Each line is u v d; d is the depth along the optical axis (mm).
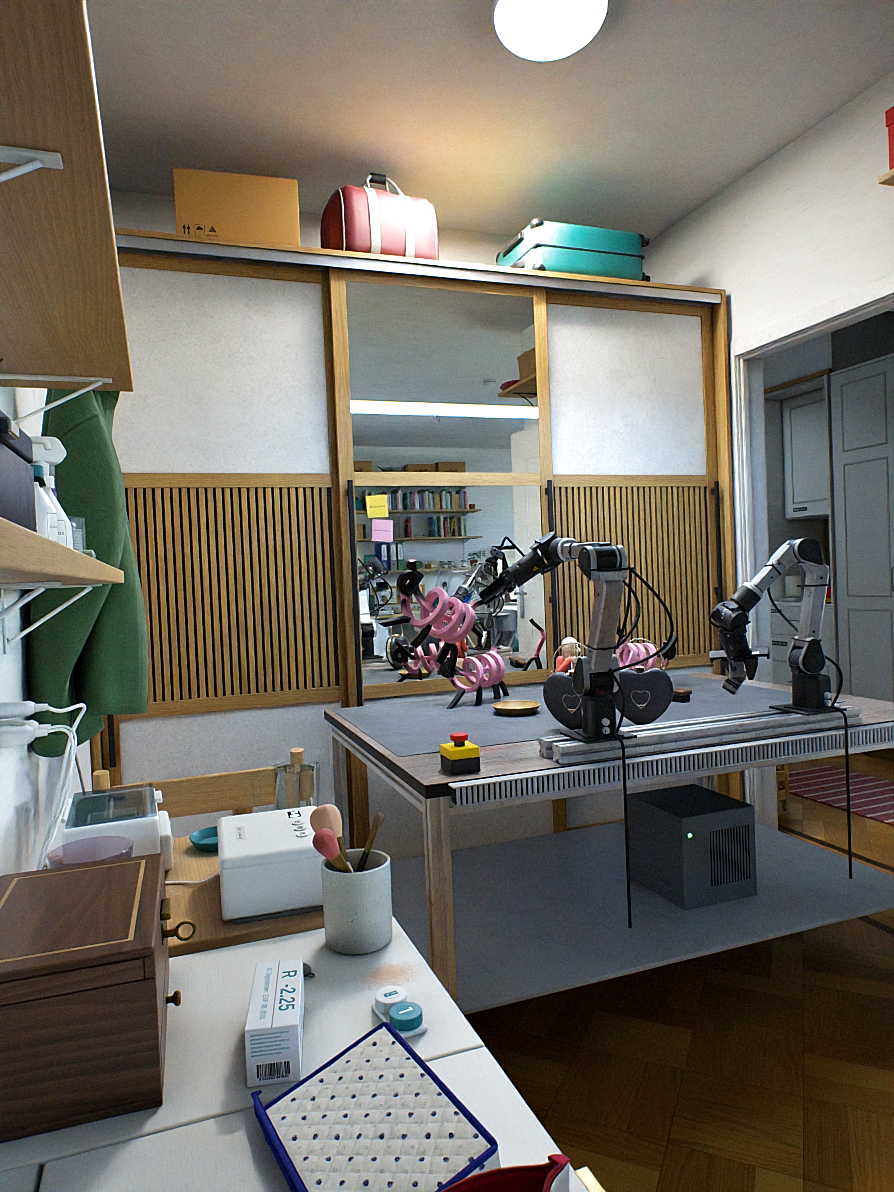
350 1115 575
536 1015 2059
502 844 2696
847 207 2644
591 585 3044
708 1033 1948
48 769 1542
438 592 1869
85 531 1333
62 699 1302
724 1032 1949
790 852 2509
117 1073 632
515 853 2604
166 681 2518
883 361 4334
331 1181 523
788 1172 1495
